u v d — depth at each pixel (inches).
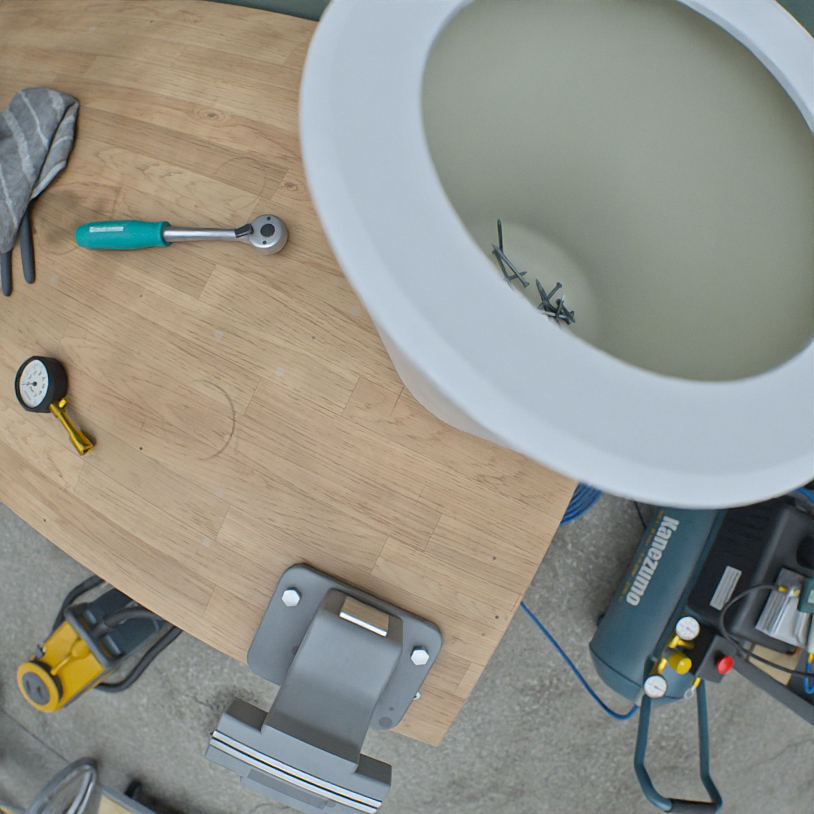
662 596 36.43
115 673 48.85
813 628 23.70
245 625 15.66
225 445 15.99
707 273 9.11
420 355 3.92
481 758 48.67
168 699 48.77
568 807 48.19
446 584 15.79
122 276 16.29
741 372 7.13
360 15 4.15
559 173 11.53
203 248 16.35
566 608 49.72
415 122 4.35
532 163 11.40
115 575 15.70
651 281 11.46
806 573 26.67
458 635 15.70
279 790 10.59
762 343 6.95
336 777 10.63
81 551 15.74
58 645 36.03
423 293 4.00
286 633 15.11
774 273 6.99
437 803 48.26
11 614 49.01
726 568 30.28
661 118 8.01
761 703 48.91
